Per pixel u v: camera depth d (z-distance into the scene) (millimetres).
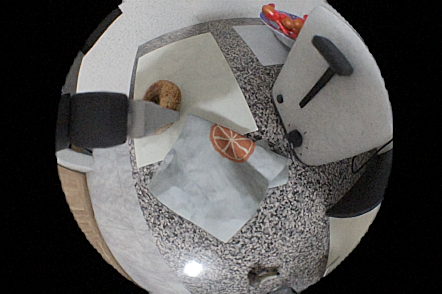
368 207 70
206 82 230
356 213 90
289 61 130
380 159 129
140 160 195
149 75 243
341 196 168
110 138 60
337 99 80
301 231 158
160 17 228
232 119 210
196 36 276
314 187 178
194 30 288
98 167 1067
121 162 1088
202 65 243
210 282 132
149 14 198
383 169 91
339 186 174
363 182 140
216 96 222
